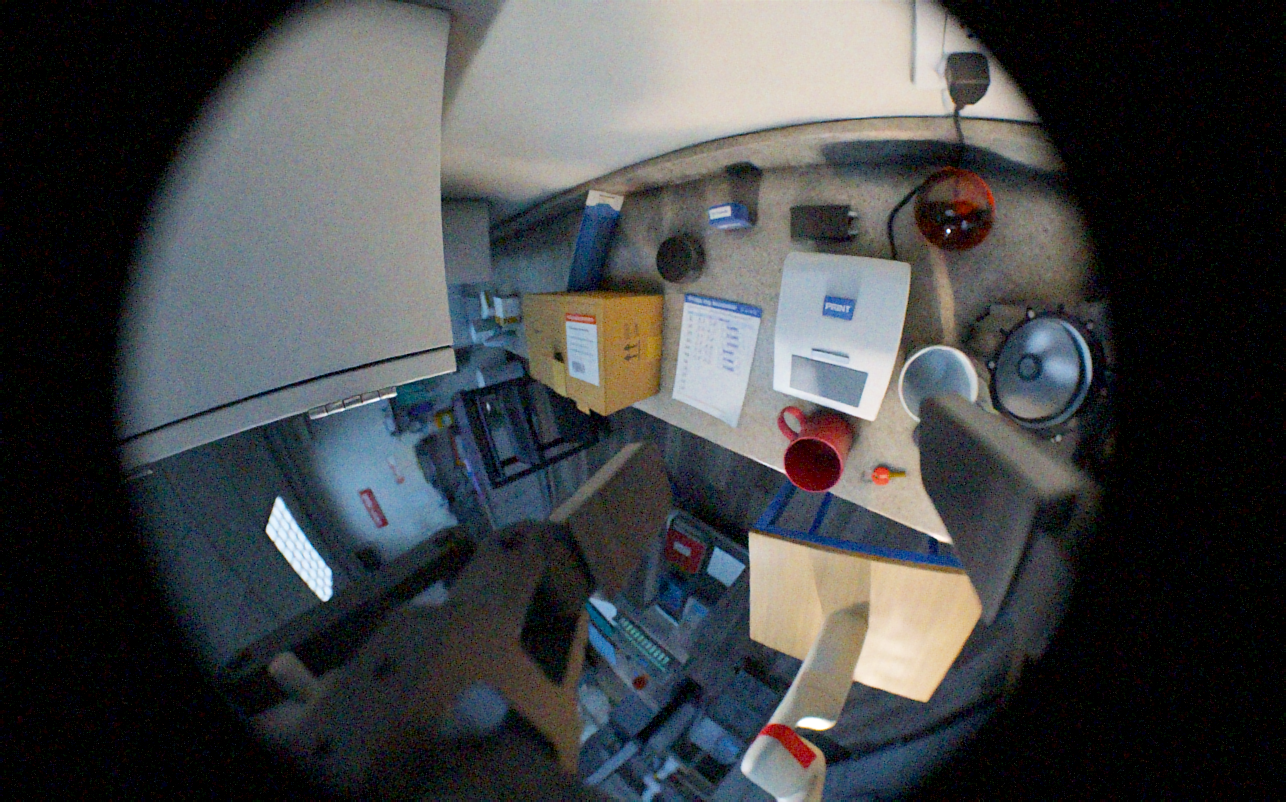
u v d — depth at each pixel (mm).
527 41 129
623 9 104
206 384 71
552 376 648
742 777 1577
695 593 1756
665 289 542
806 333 263
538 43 133
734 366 474
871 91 131
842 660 287
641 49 145
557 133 292
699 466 1770
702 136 295
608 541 55
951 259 199
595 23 117
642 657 1091
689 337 529
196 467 800
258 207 71
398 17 70
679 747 2039
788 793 144
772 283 388
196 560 574
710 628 1758
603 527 55
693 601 1822
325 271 106
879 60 95
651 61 160
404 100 98
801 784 146
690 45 136
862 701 1005
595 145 335
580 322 513
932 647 236
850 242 288
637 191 510
